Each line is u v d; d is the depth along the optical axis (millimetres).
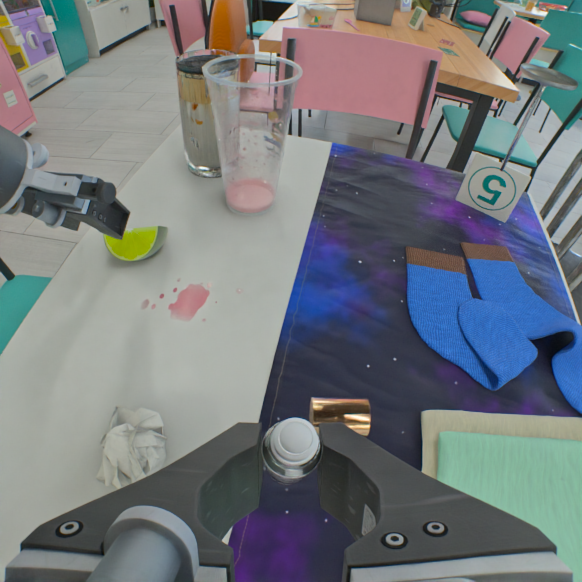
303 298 354
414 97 853
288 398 289
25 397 264
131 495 76
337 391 296
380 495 80
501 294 374
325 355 317
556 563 52
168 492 80
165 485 83
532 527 60
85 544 57
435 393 299
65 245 1364
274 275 371
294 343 322
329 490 110
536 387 305
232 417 276
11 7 1973
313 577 204
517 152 1250
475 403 294
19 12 1977
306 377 302
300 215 432
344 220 432
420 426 279
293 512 232
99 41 2782
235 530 221
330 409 159
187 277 360
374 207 453
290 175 484
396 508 73
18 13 1972
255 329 329
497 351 320
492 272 394
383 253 402
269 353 315
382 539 62
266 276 369
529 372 316
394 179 500
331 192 465
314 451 99
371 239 415
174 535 51
